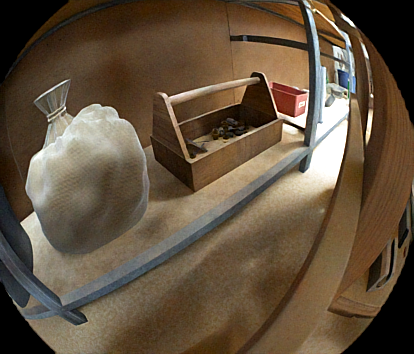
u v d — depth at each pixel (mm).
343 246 91
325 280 79
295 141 712
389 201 81
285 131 777
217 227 604
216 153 529
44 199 294
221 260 517
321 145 909
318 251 95
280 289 425
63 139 317
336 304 192
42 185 300
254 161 631
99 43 441
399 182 67
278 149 675
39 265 361
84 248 385
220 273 487
